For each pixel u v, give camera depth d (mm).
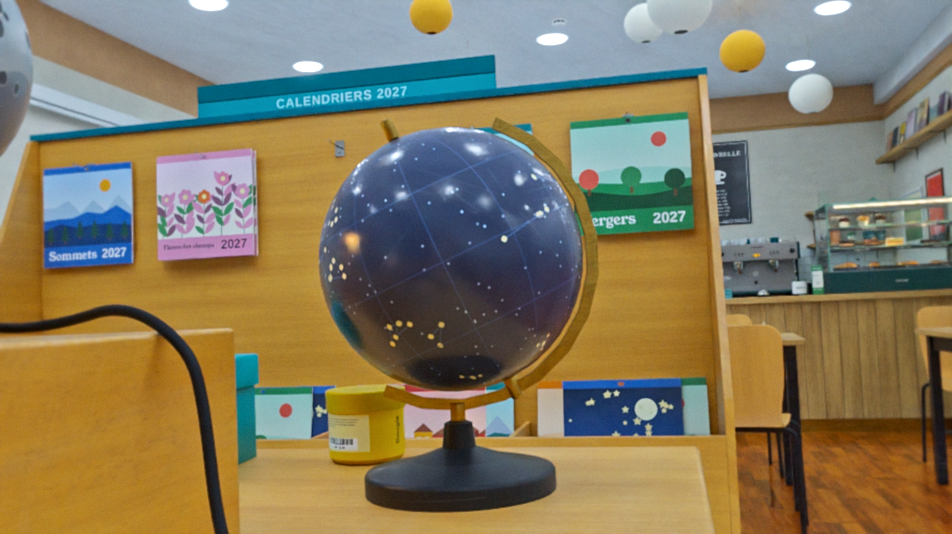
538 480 596
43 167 2602
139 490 421
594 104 2233
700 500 572
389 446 763
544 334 597
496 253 555
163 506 440
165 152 2510
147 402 431
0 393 338
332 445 770
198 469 474
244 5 5227
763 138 8093
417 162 577
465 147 587
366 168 600
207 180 2428
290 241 2410
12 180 4731
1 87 452
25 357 352
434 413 2265
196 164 2438
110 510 399
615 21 5825
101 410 396
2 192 4655
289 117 2426
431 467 608
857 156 7900
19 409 347
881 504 3714
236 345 2435
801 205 7993
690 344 2154
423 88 2358
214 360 496
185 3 5152
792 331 5760
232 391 515
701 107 2106
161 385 444
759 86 7814
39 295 2577
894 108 7462
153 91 6095
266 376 2410
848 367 5672
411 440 1956
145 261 2511
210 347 493
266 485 686
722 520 1797
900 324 5611
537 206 578
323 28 5711
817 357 5718
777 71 7315
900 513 3551
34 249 2567
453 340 565
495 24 5780
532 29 5918
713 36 6255
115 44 5696
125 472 411
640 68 7034
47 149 2602
